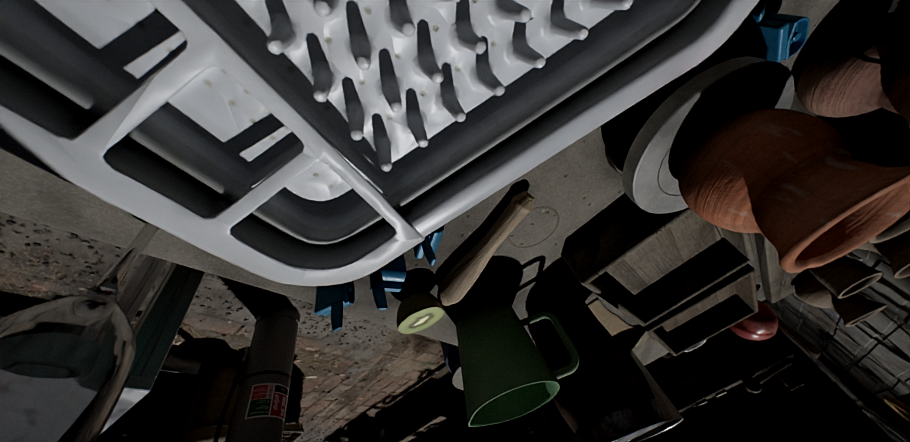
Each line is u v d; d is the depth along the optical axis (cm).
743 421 206.9
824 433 184.1
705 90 22.4
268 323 149.3
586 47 20.1
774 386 195.1
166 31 14.1
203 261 27.2
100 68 14.1
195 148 16.5
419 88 18.6
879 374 108.0
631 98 19.3
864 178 17.2
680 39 18.7
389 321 40.5
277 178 16.5
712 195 22.7
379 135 19.7
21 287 115.1
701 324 69.3
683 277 51.2
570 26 16.7
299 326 171.7
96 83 13.6
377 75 17.5
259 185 16.4
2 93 11.9
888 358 94.4
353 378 225.7
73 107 13.8
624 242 36.3
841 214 16.9
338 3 14.8
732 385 174.2
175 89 13.0
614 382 38.4
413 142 20.8
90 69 13.7
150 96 12.9
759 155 20.3
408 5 15.8
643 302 53.5
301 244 21.8
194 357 160.7
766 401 204.4
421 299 35.0
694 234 45.5
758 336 68.2
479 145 19.8
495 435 244.1
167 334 39.6
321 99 14.7
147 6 13.4
